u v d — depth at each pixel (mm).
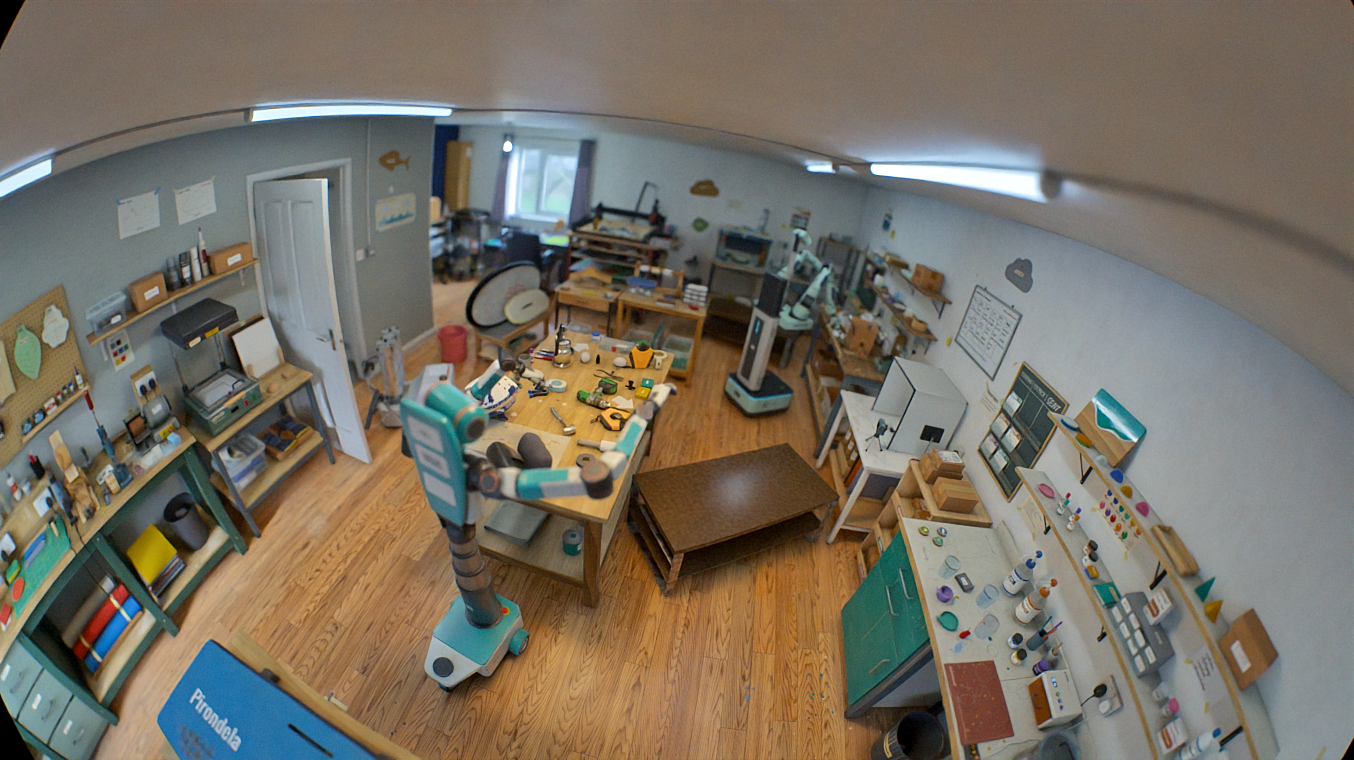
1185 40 83
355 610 1644
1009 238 2197
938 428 2380
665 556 2344
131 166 714
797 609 2300
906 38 345
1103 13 126
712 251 6380
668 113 1863
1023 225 2044
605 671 1794
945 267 3083
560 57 786
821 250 6116
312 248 1843
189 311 1320
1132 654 676
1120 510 1061
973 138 677
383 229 3179
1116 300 1267
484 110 2449
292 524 1909
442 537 2260
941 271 3148
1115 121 262
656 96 1315
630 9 445
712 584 2397
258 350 1919
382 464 2616
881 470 2430
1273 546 320
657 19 480
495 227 6383
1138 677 595
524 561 2024
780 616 2245
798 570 2574
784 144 2347
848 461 3123
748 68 696
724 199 6000
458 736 1295
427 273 4033
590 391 2450
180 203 1157
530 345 4402
